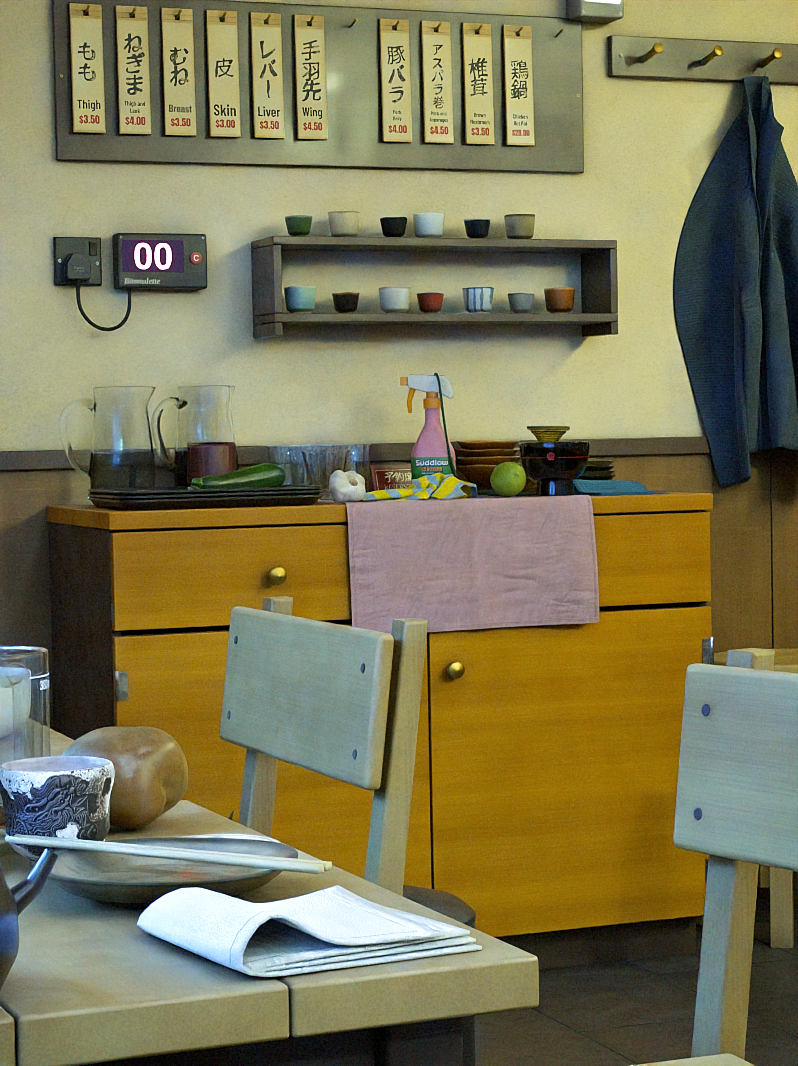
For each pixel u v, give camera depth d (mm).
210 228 4370
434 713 4081
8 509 4250
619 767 4217
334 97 4435
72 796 1497
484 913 4130
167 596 3898
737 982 1827
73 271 4238
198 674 3923
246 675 2470
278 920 1255
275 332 4285
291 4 4398
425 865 4085
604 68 4654
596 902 4209
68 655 4167
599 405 4676
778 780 1753
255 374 4412
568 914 4190
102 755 1632
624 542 4204
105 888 1358
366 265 4485
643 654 4226
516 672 4136
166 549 3895
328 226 4454
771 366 4692
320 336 4456
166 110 4302
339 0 4447
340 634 2245
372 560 4020
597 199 4659
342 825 4026
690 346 4740
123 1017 1155
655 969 4241
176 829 1659
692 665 1841
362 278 4483
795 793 1738
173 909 1279
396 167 4486
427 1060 1250
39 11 4239
